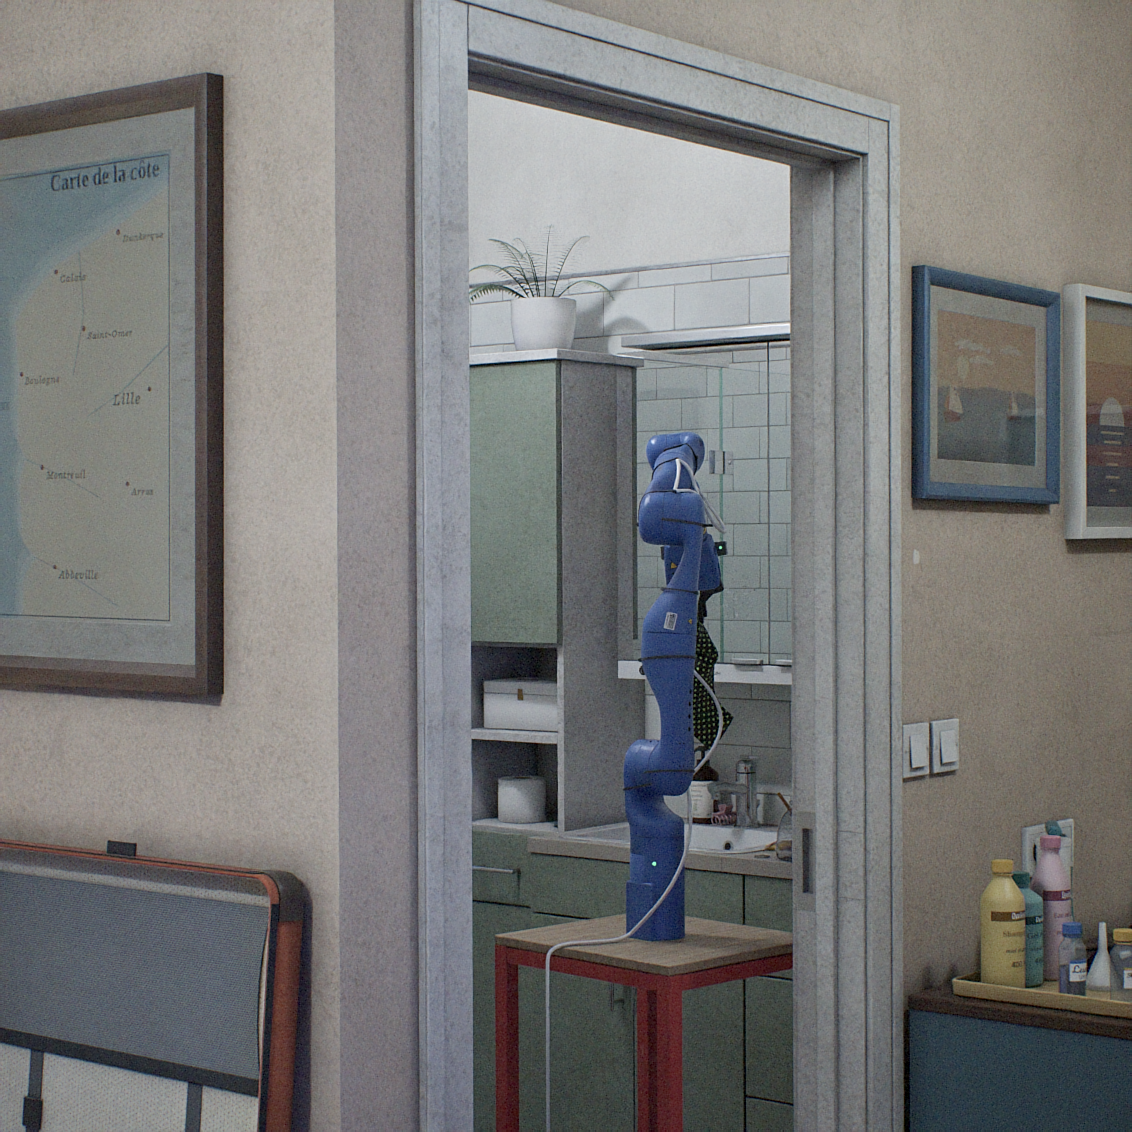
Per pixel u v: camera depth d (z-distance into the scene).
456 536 2.661
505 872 4.946
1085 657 3.985
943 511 3.589
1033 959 3.483
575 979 4.672
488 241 5.430
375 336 2.569
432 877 2.621
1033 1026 3.335
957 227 3.624
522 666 5.288
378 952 2.574
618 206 5.184
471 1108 2.682
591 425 4.993
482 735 5.063
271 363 2.584
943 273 3.536
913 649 3.516
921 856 3.535
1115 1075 3.255
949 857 3.605
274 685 2.586
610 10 2.911
